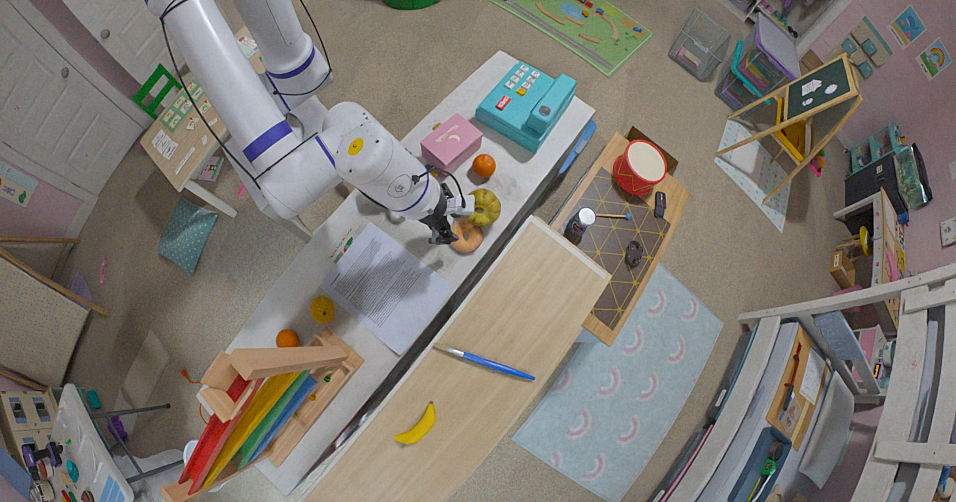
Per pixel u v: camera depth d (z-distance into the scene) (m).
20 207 0.960
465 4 2.111
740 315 1.578
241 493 1.287
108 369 1.382
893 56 0.913
